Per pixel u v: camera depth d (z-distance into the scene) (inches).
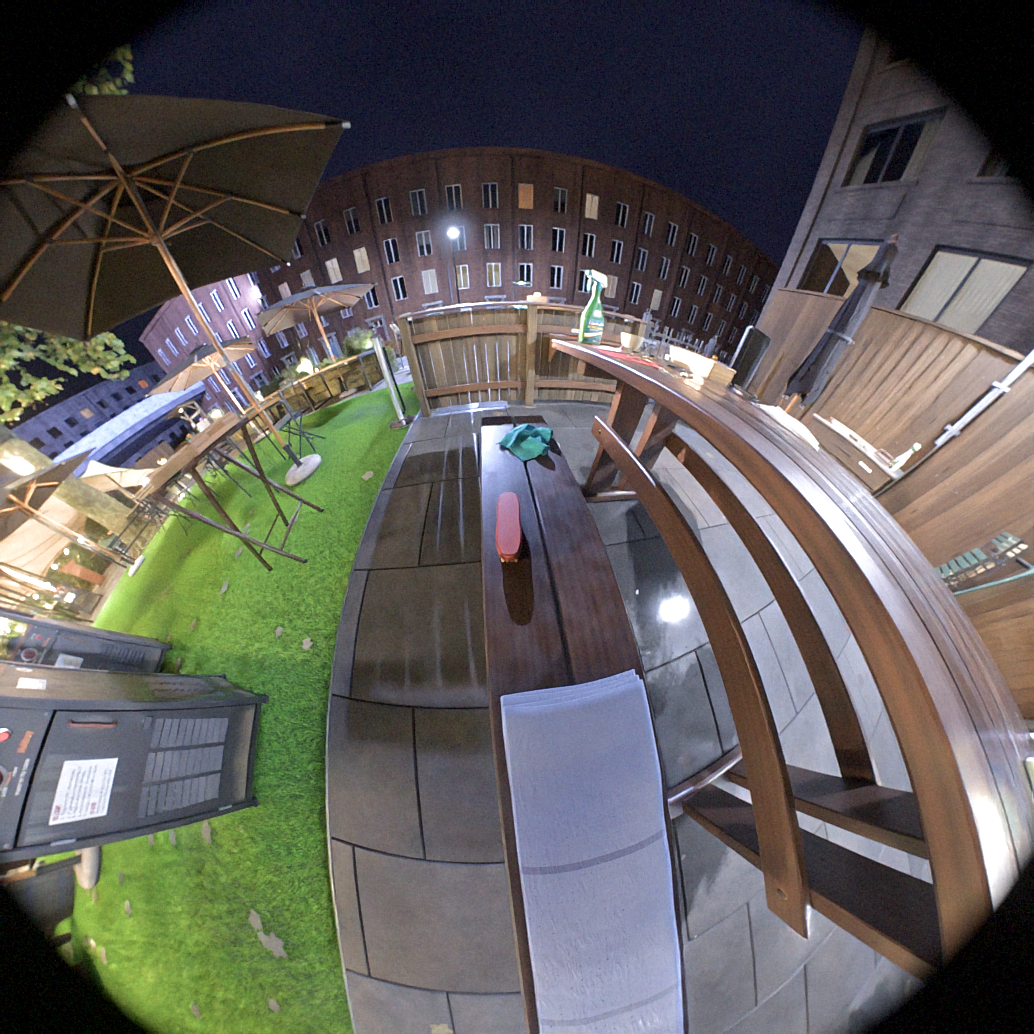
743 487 48.09
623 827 4.19
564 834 4.42
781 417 10.42
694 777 11.44
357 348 119.76
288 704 17.93
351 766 14.42
